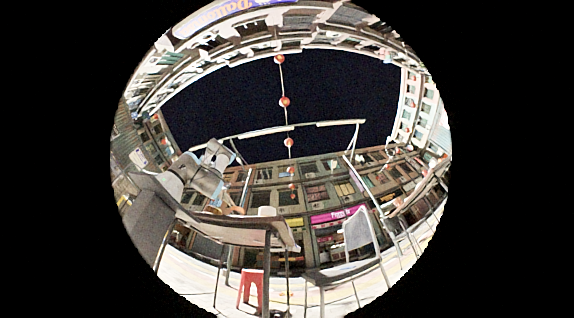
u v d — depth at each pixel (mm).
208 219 406
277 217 377
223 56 4357
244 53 5353
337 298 426
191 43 2050
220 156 501
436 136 1160
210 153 538
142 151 1536
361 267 252
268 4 1200
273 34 3536
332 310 249
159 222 140
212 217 396
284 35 3701
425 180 341
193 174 306
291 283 1406
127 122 953
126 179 908
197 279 694
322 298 178
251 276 620
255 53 5883
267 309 120
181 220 458
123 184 796
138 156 1366
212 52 3588
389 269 521
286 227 416
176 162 272
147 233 92
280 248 752
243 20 1940
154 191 152
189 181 299
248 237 561
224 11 1076
